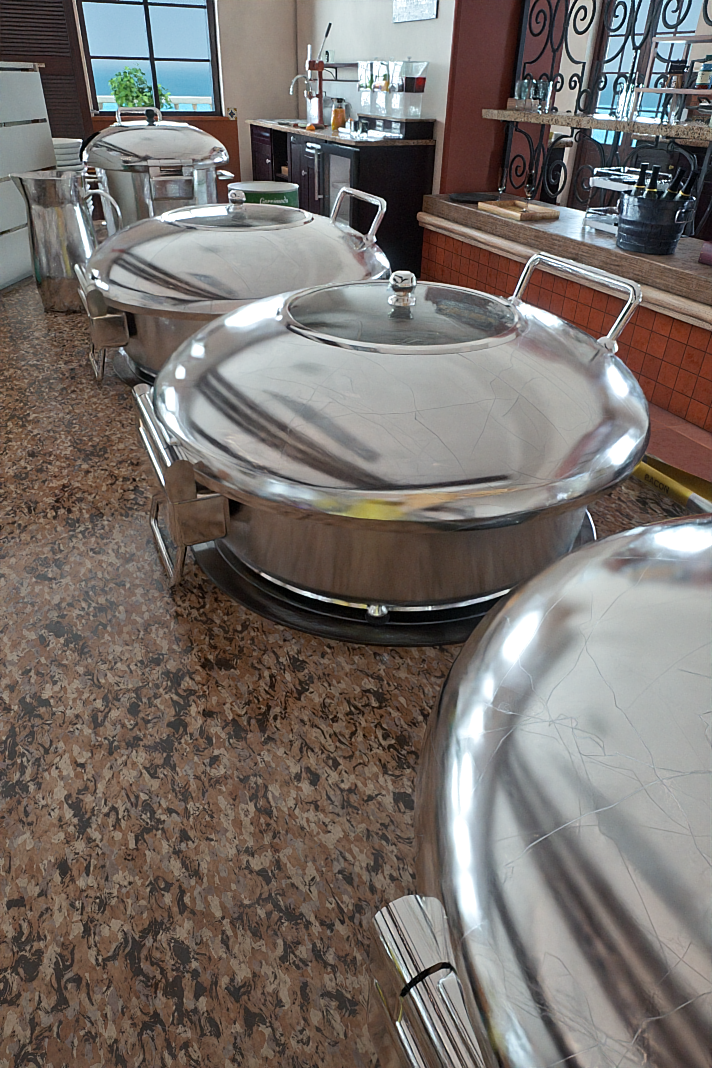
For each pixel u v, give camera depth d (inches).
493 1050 7.17
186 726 17.55
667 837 7.55
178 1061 11.60
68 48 214.00
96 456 29.72
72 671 19.07
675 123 126.54
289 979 12.69
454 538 18.82
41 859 14.52
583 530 25.29
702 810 7.65
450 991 7.79
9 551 23.75
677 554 11.97
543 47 167.23
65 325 44.85
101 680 18.81
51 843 14.83
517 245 151.55
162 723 17.61
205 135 58.64
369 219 190.38
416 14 181.91
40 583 22.31
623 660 9.75
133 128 56.24
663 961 6.75
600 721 9.00
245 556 21.53
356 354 19.03
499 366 18.94
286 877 14.30
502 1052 7.09
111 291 32.65
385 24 197.61
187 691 18.54
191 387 19.91
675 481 26.75
